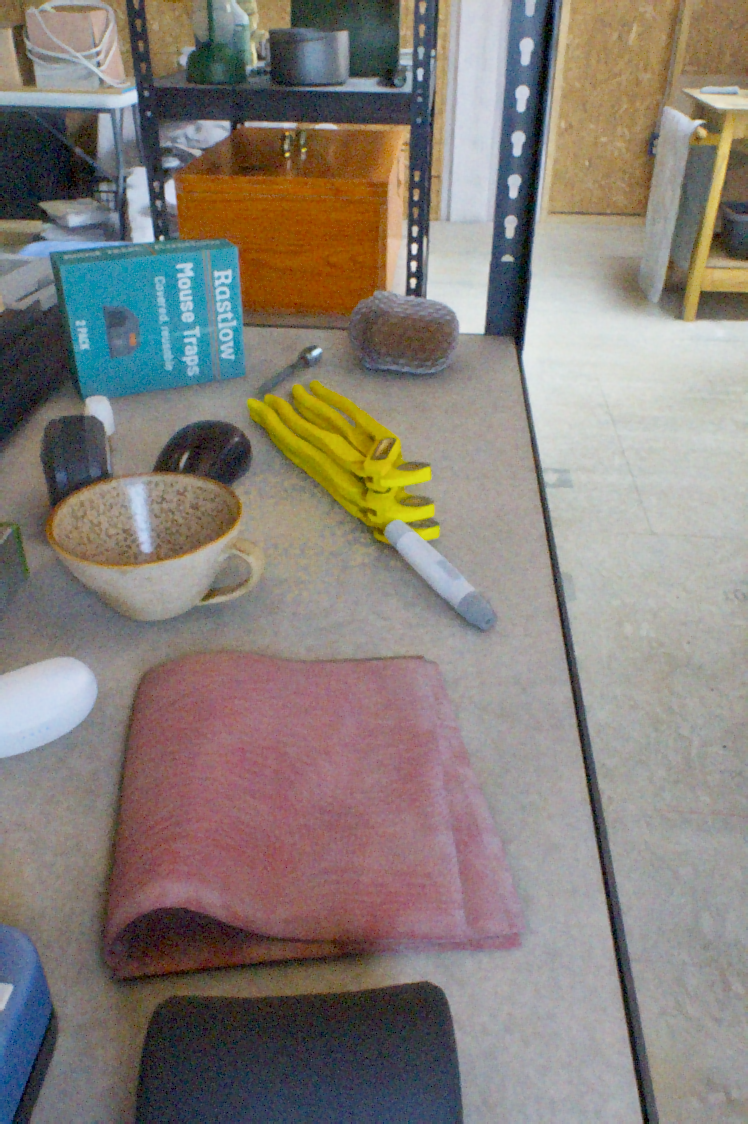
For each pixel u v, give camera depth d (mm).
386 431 646
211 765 402
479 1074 317
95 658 505
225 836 373
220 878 355
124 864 361
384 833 395
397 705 466
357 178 2058
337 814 403
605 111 4992
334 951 349
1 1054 278
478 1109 307
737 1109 1154
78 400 806
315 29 2017
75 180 5294
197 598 534
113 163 4964
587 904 375
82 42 3935
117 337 785
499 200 899
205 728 419
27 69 4116
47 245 3220
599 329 3688
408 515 582
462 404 809
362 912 361
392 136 2589
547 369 3308
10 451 720
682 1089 1174
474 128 4988
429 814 404
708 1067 1198
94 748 447
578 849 398
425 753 436
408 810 406
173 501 572
